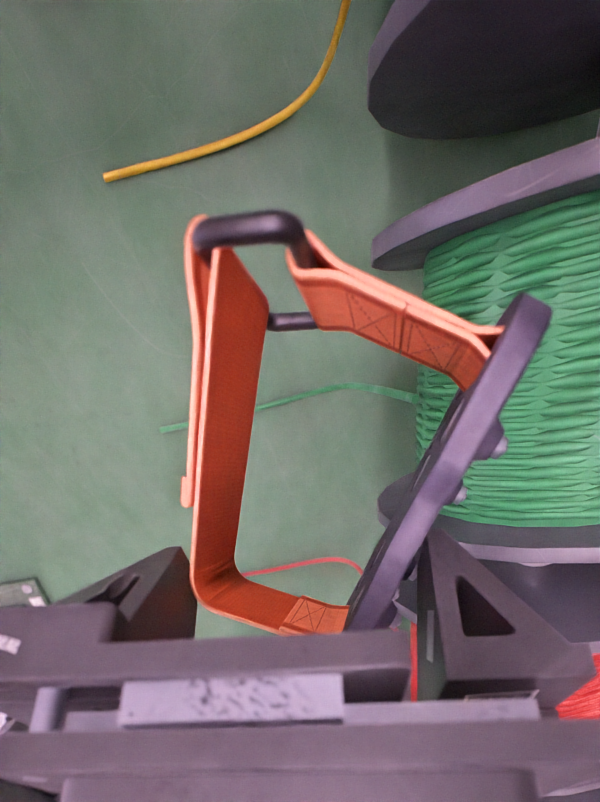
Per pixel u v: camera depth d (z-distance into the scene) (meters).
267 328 0.124
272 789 0.070
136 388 0.340
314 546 0.424
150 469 0.376
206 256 0.082
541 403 0.147
